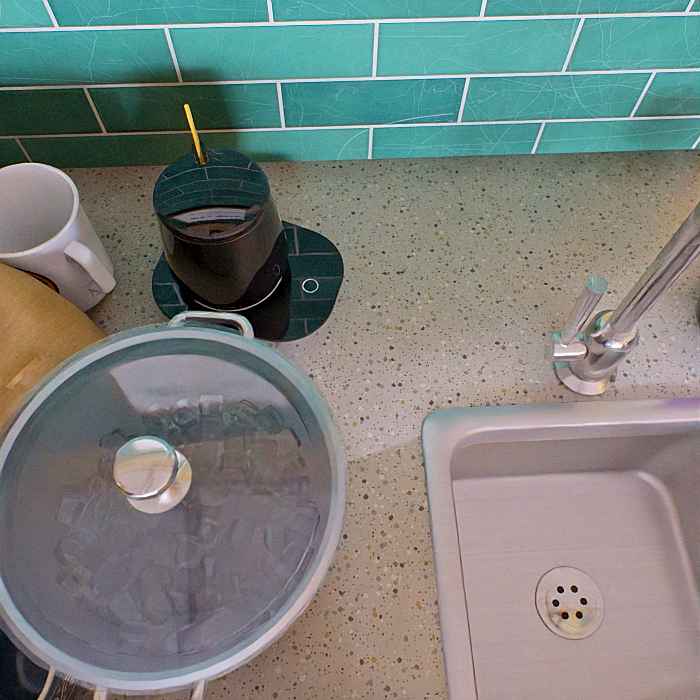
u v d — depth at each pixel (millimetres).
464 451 524
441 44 478
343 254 539
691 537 560
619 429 489
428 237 547
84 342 418
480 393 486
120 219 552
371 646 410
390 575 429
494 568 561
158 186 426
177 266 449
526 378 492
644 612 547
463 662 405
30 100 505
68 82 491
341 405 480
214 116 529
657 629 541
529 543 570
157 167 577
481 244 545
